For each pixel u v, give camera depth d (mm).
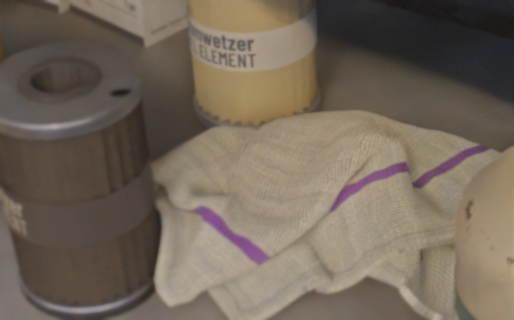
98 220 544
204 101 722
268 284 589
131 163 549
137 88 541
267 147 647
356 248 598
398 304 588
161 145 707
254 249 587
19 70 552
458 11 970
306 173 632
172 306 581
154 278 587
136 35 812
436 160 649
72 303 567
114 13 819
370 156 628
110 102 529
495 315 437
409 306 586
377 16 856
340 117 666
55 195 538
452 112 745
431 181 635
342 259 602
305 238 621
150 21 806
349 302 588
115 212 548
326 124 662
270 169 636
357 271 590
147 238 580
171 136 716
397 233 588
